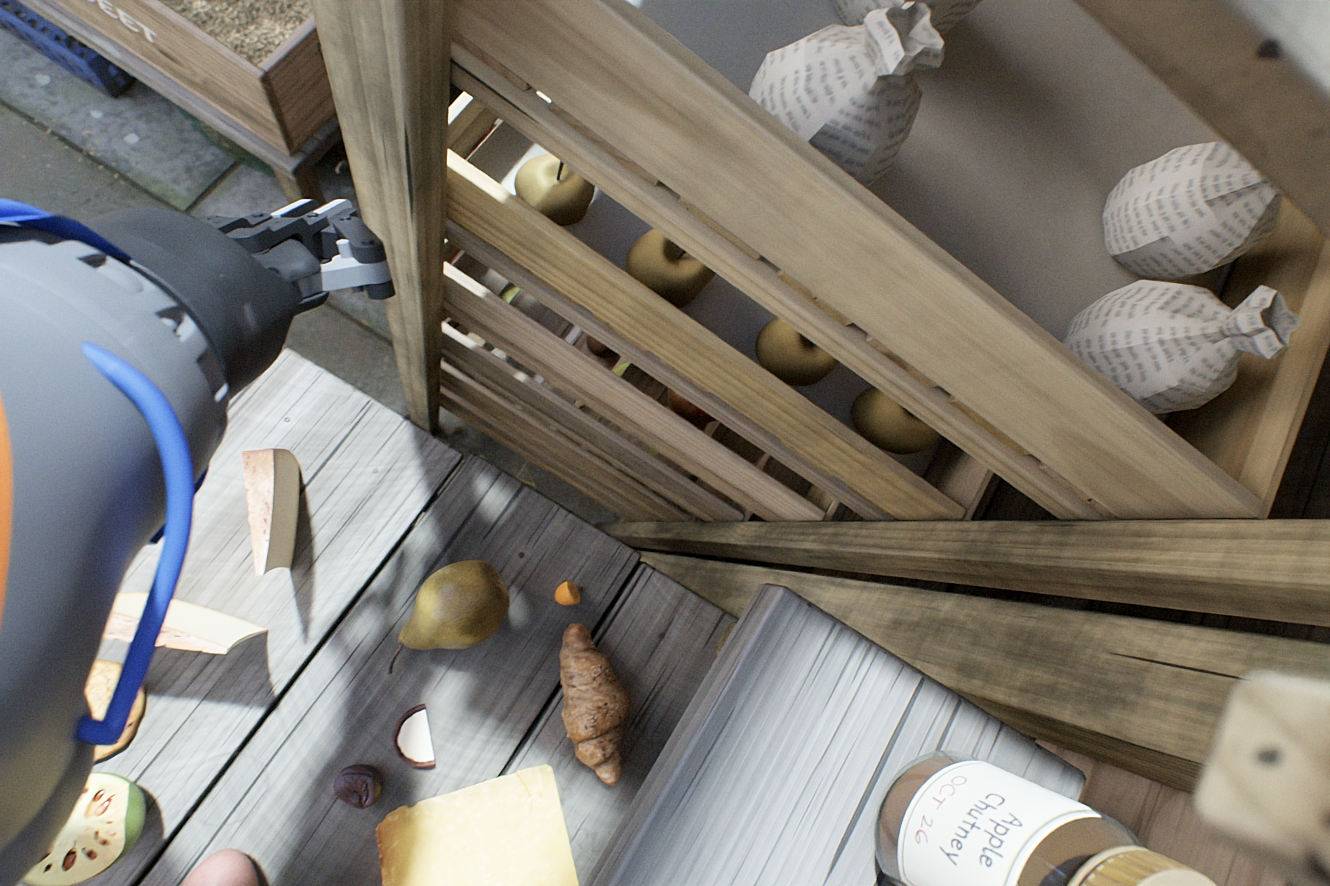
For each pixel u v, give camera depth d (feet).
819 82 0.925
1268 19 0.379
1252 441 1.132
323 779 1.964
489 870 1.976
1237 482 1.034
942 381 1.146
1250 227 1.153
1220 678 1.060
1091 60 1.377
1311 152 0.421
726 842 0.927
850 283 1.037
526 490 2.235
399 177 1.212
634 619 2.291
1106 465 1.119
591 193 1.533
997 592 1.908
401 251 1.563
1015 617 1.471
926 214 1.203
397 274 1.738
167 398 0.602
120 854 1.668
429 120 1.082
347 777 1.942
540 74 0.974
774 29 1.153
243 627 1.866
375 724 2.021
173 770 1.860
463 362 2.804
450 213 1.559
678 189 1.048
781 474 2.451
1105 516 1.273
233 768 1.903
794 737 0.974
